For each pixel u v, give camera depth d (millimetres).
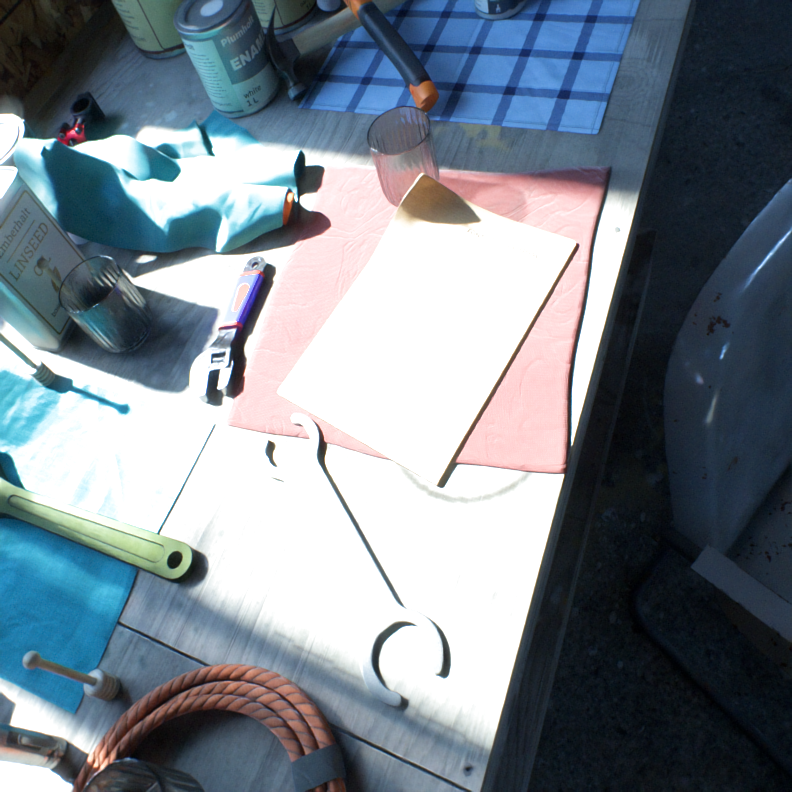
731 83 2198
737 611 1087
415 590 586
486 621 560
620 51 865
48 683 617
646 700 1398
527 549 581
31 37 1145
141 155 915
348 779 525
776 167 1992
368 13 915
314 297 775
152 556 645
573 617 1508
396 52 876
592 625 1492
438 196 774
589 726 1398
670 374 792
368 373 703
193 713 576
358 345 724
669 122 2175
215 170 891
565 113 832
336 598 598
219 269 835
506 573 575
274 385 726
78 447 745
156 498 689
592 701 1419
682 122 2163
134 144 916
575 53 883
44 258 747
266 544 638
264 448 684
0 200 721
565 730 1404
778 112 2094
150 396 760
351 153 886
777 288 819
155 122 1022
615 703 1408
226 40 891
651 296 1871
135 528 663
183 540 660
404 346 709
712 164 2051
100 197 845
